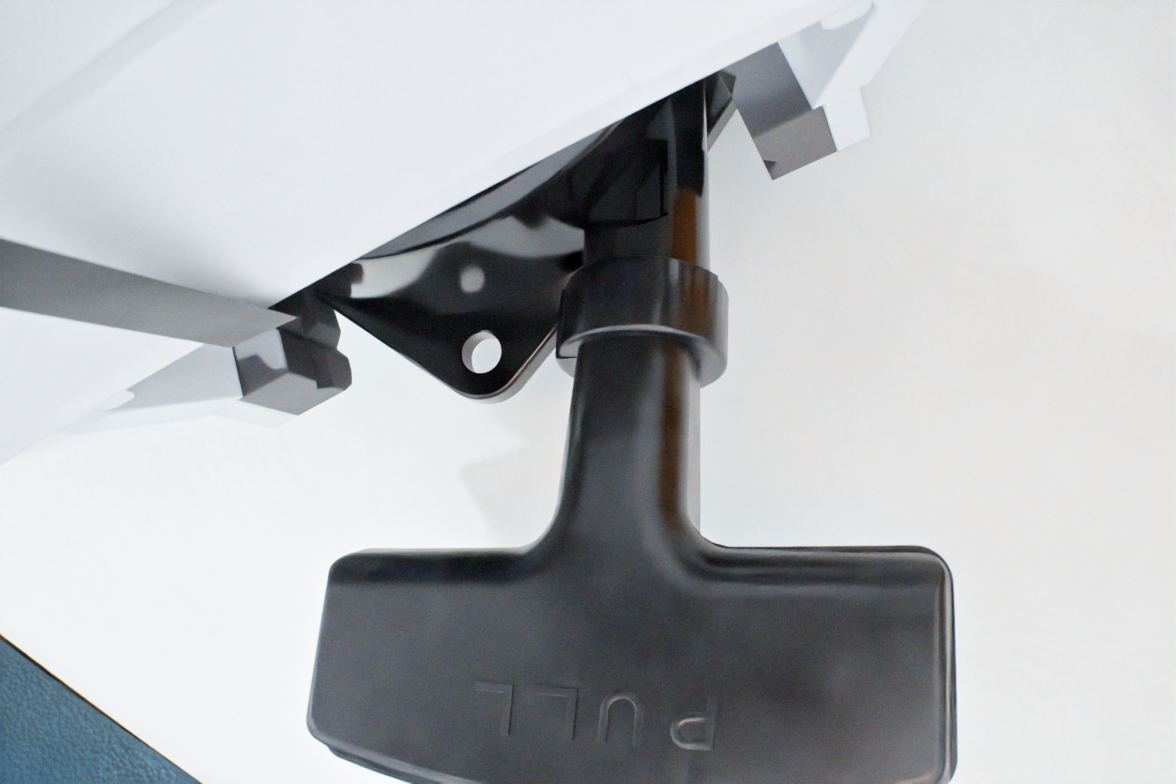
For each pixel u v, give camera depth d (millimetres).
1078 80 154
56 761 263
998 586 162
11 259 60
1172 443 155
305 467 183
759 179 164
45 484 195
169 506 189
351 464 181
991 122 157
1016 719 163
